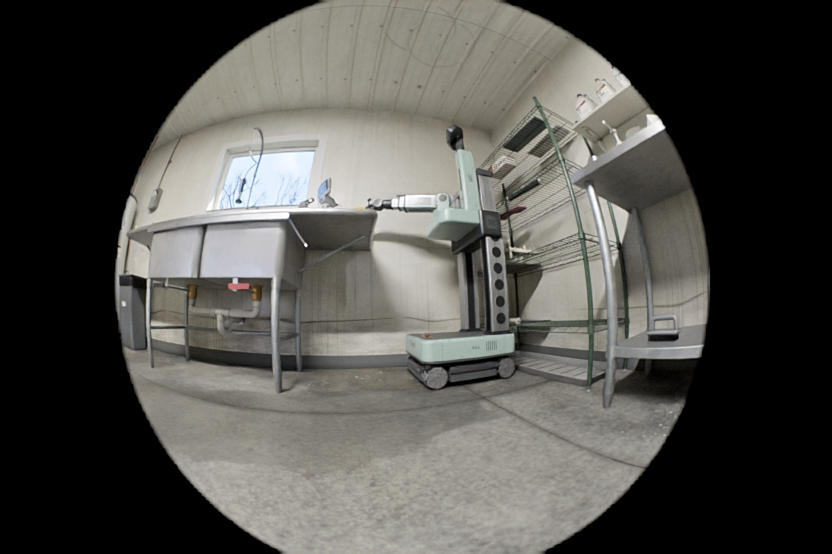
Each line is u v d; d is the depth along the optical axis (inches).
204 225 36.66
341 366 62.51
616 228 38.01
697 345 9.45
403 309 69.24
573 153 48.06
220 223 36.95
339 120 72.54
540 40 34.72
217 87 40.06
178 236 34.00
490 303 49.75
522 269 70.46
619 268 39.04
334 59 48.85
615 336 23.40
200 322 52.85
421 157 78.03
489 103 70.79
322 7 24.14
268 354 57.69
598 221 25.89
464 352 45.29
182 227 33.95
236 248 38.01
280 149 69.39
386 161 74.49
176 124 43.69
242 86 46.88
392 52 49.11
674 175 15.98
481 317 75.04
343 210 42.55
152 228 30.13
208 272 35.83
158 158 48.64
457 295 73.96
